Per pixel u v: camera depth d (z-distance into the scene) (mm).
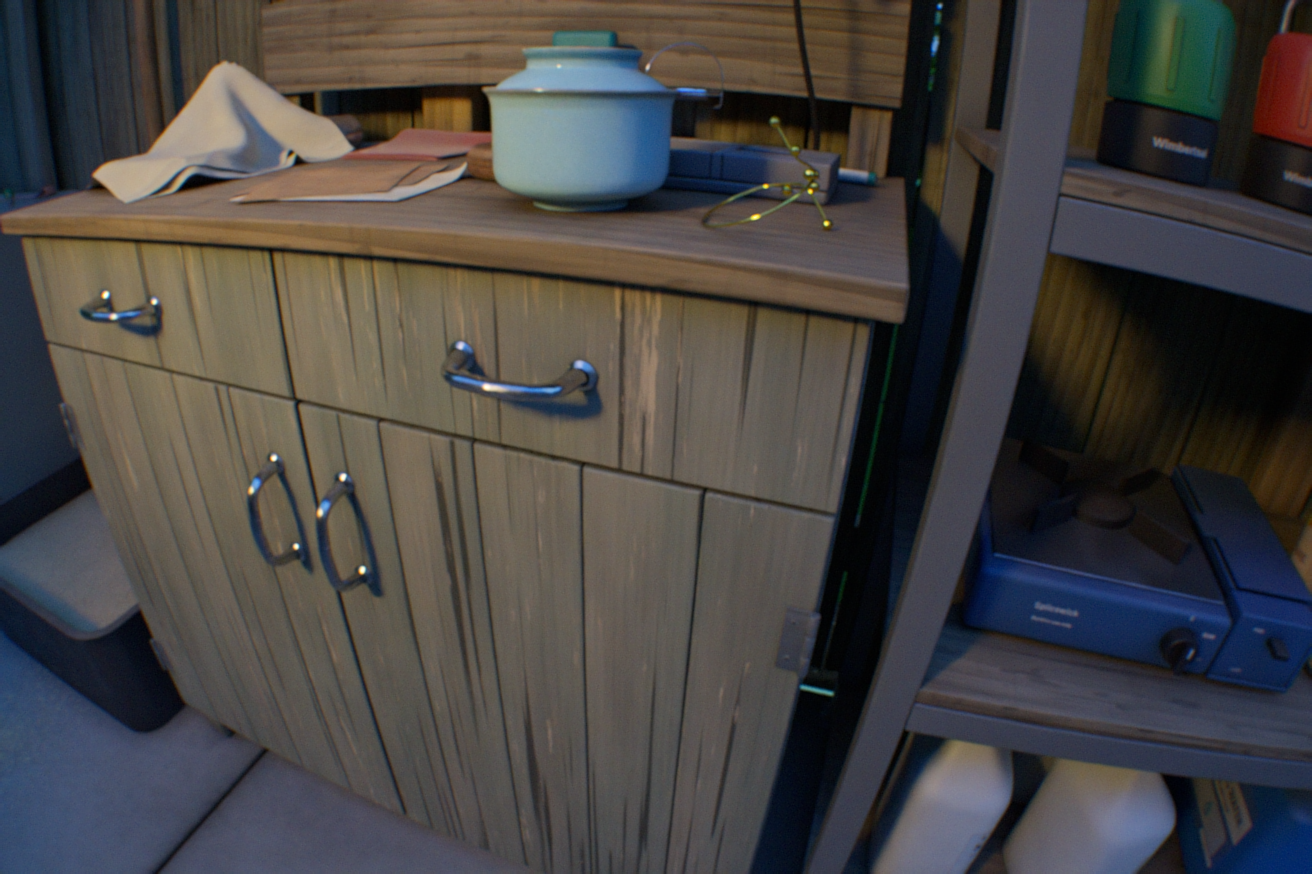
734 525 476
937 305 793
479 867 879
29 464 1248
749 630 512
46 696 1020
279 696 817
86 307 571
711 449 457
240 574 719
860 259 403
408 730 736
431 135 855
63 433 1324
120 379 653
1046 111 341
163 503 721
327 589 668
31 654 1074
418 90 981
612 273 410
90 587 1075
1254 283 334
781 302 386
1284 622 466
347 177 623
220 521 689
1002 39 717
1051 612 550
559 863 767
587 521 516
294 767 990
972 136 542
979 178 798
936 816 672
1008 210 372
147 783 914
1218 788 710
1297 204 384
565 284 440
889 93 690
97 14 1107
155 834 840
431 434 531
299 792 951
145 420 665
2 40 1228
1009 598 560
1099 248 361
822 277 372
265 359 559
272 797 936
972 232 828
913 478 829
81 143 1267
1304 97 355
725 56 727
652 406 457
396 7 814
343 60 869
